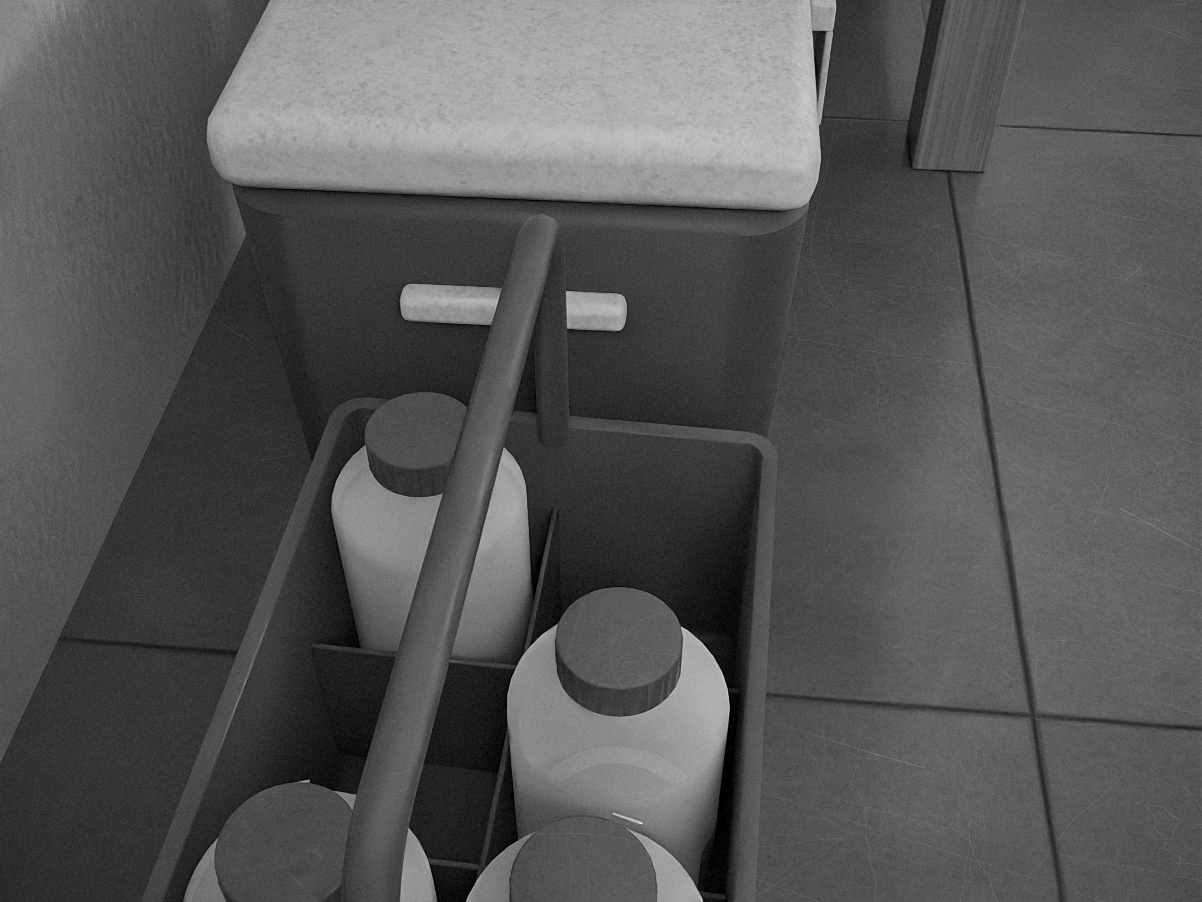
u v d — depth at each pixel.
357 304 0.661
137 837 0.677
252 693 0.561
